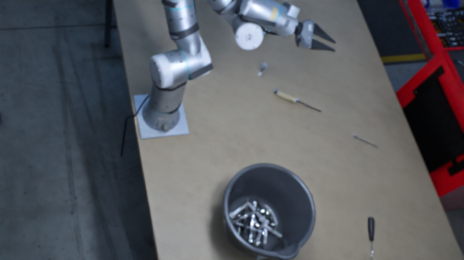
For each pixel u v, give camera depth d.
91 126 2.823
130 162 2.783
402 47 3.681
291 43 2.470
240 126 2.187
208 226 1.951
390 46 3.656
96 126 2.830
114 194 2.681
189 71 1.764
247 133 2.180
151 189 1.962
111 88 2.961
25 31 2.993
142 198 2.708
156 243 1.873
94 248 2.532
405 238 2.137
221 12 1.825
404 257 2.095
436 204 2.252
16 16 3.024
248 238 1.963
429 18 2.591
